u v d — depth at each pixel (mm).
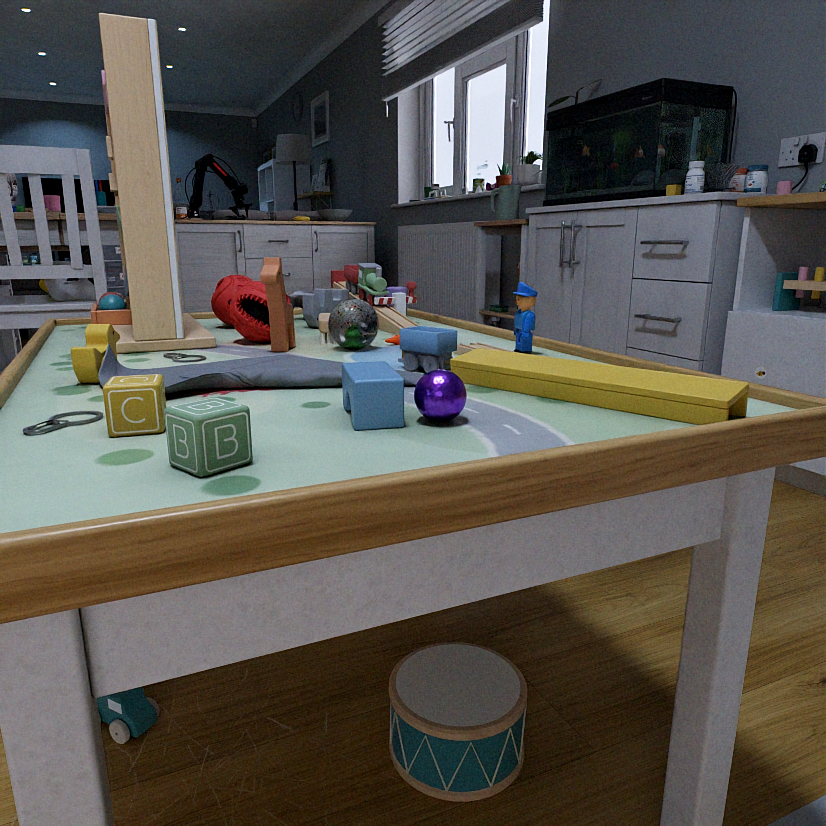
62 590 304
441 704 780
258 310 912
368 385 493
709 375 650
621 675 986
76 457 439
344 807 756
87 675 364
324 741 856
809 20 1942
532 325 813
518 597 1203
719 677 598
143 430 487
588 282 2346
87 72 6810
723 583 576
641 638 1078
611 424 517
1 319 2017
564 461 413
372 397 496
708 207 1836
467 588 468
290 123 7249
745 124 2169
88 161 1946
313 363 757
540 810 751
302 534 348
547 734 867
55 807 365
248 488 383
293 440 476
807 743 851
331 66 5824
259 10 5009
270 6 4925
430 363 710
